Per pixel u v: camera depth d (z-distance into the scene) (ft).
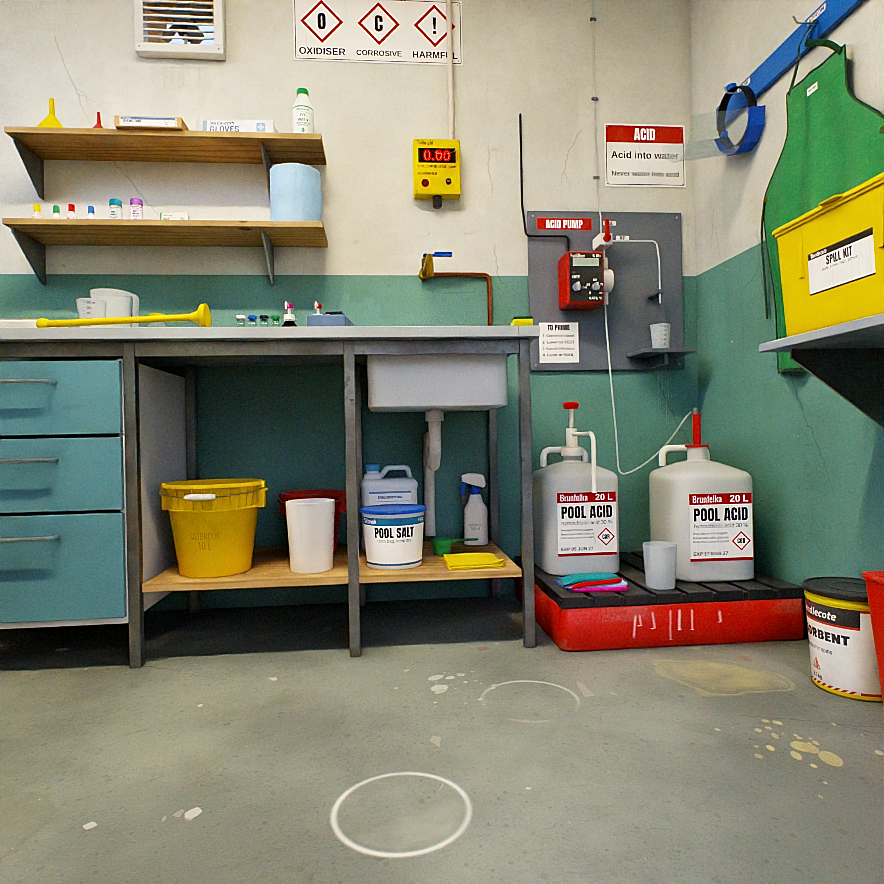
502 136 7.638
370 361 5.910
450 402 5.933
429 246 7.555
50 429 5.302
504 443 7.636
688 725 4.153
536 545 6.906
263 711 4.502
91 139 6.691
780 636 5.774
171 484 5.990
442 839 3.026
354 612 5.582
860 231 3.820
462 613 6.905
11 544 5.273
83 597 5.325
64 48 7.175
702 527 6.020
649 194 7.806
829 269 4.098
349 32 7.456
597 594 5.688
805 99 5.648
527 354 5.727
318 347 5.565
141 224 6.556
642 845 2.952
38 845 3.043
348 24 7.455
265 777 3.617
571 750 3.855
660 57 7.821
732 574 6.038
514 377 7.648
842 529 5.439
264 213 7.378
